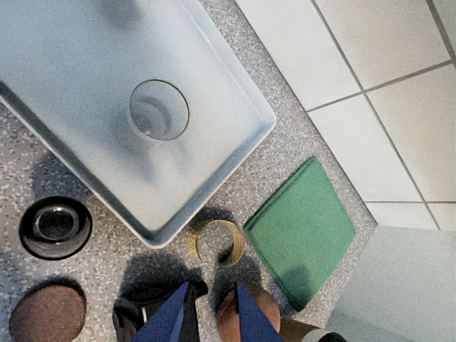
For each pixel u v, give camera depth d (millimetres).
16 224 262
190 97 359
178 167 344
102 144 302
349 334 900
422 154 386
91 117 299
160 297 274
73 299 270
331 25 347
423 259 537
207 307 352
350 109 409
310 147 465
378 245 594
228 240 374
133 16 330
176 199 339
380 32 319
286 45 404
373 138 417
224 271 368
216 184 350
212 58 380
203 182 359
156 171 329
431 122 350
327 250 451
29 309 252
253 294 324
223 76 386
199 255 352
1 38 265
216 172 369
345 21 334
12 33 269
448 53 293
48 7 286
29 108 272
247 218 392
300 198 430
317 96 429
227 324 309
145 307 261
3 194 259
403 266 589
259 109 406
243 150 386
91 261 291
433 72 313
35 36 279
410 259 560
